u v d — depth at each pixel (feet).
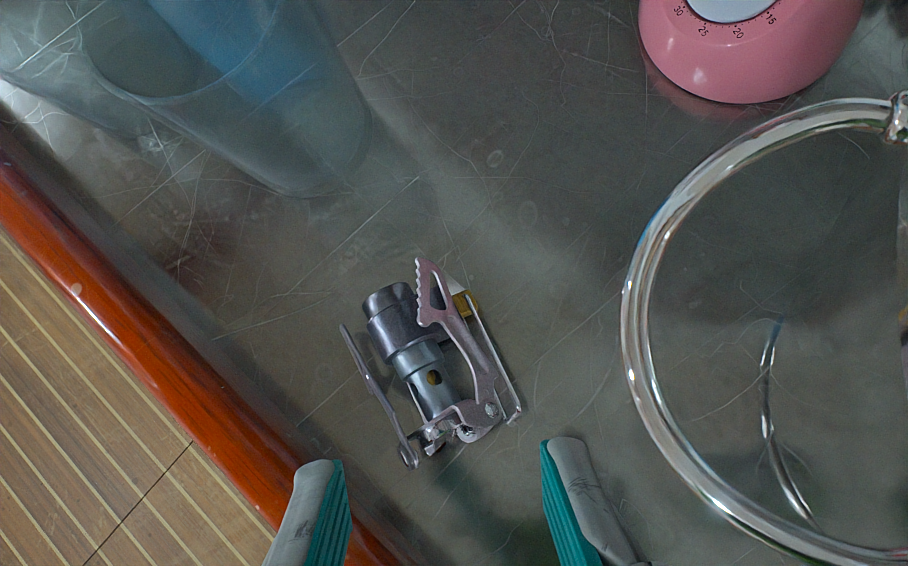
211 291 0.990
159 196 1.043
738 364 0.822
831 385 0.393
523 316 0.889
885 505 0.310
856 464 0.353
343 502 0.614
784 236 0.843
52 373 4.418
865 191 0.359
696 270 0.856
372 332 0.824
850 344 0.339
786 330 0.660
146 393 4.249
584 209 0.902
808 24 0.779
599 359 0.857
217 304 0.984
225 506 3.988
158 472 4.120
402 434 0.777
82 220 1.007
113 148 1.080
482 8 0.998
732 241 0.855
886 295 0.273
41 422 4.358
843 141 0.853
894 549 0.204
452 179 0.950
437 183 0.954
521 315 0.890
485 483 0.854
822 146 0.857
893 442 0.274
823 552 0.205
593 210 0.900
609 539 0.487
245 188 1.015
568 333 0.872
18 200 0.956
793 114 0.236
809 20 0.777
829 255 0.451
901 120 0.223
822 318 0.429
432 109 0.980
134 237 1.037
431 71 0.993
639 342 0.239
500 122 0.954
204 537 3.974
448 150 0.961
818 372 0.436
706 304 0.845
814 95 0.872
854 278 0.339
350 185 0.981
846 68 0.871
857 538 0.418
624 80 0.929
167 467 4.115
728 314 0.837
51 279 0.924
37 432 4.348
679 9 0.839
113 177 1.068
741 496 0.219
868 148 0.845
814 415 0.464
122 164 1.070
